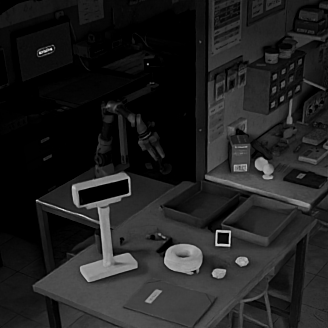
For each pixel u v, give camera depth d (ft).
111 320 9.159
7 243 15.435
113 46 17.690
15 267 14.641
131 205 12.232
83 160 15.871
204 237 10.803
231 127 12.423
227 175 12.298
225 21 11.281
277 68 12.379
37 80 16.468
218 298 9.479
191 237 10.802
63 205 12.226
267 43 12.801
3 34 15.486
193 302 9.355
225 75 11.851
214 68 11.467
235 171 12.339
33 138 15.291
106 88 15.985
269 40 12.831
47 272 13.305
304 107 14.047
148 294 9.504
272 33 12.845
